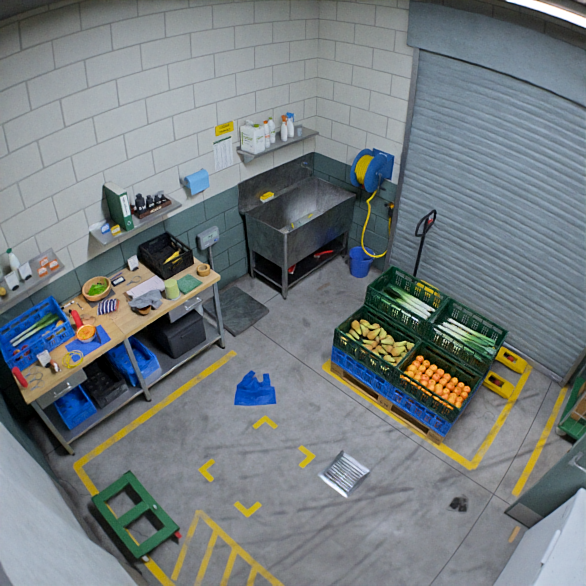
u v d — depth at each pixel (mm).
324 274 4806
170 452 3154
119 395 3290
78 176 2726
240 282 4692
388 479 3004
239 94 3458
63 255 2940
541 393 3529
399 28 3099
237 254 4537
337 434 3321
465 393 3100
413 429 3335
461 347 3229
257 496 2908
